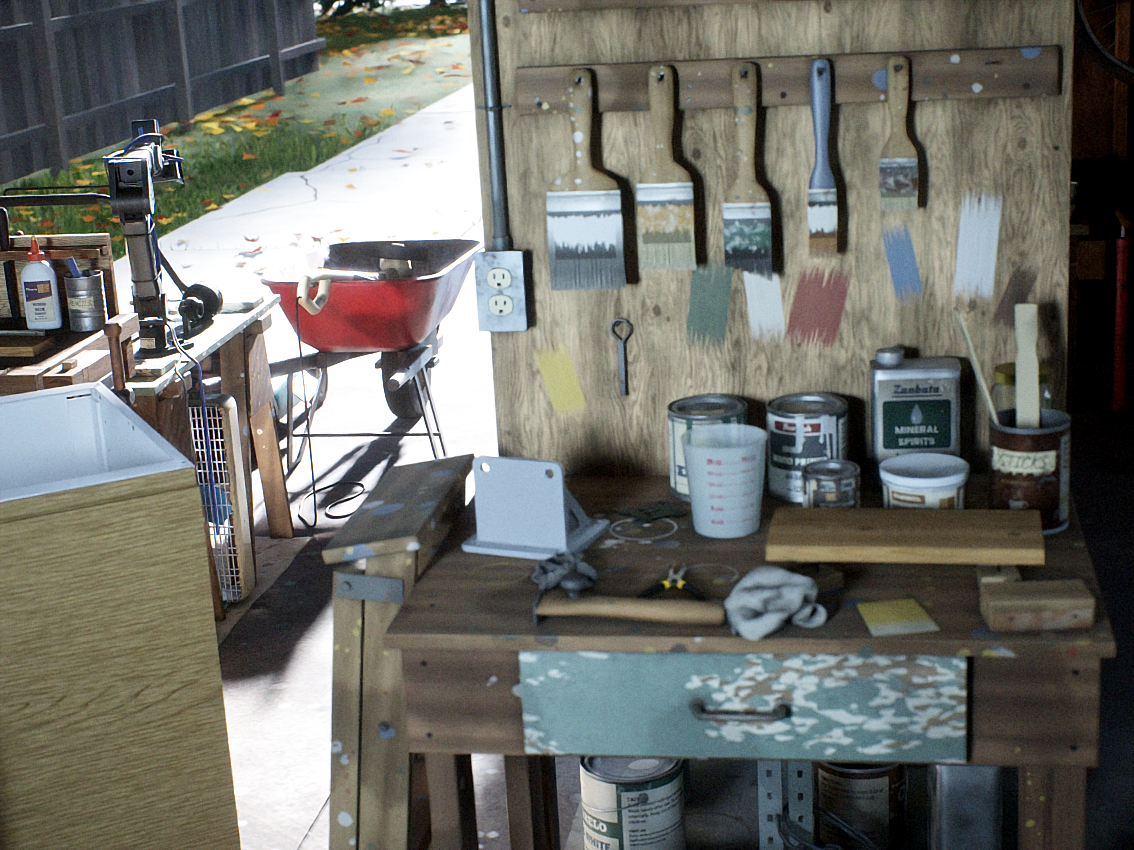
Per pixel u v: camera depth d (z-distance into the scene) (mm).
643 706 2136
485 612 2200
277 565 4880
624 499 2574
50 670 2688
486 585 2285
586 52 2523
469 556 2388
